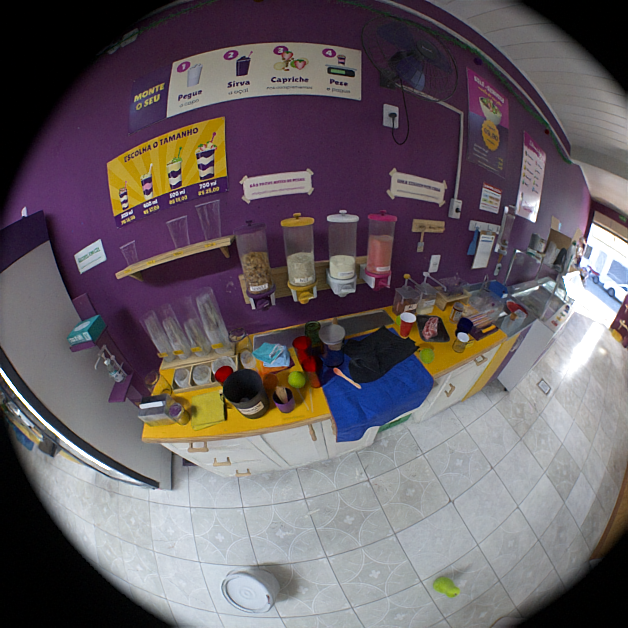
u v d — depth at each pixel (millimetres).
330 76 428
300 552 616
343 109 547
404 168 780
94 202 307
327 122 569
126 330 684
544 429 1104
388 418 737
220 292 830
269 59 306
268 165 610
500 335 987
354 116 577
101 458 309
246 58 269
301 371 814
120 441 521
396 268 1107
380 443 1315
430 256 1142
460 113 621
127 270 485
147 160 371
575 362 1674
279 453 844
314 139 602
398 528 761
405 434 1364
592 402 1069
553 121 639
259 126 500
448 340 929
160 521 476
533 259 1731
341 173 722
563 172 1097
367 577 465
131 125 228
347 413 658
